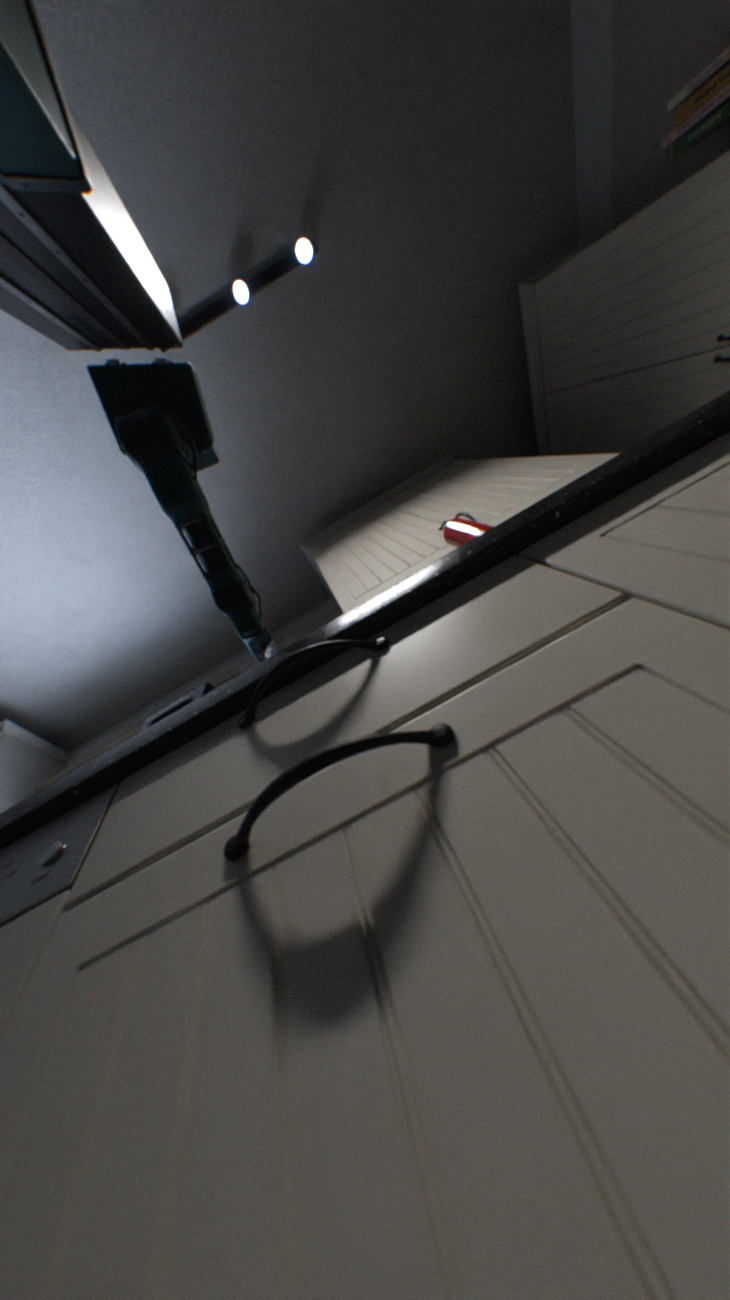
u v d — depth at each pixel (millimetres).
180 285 1251
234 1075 135
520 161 1302
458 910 142
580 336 1324
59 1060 171
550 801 156
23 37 202
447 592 342
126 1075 153
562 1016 109
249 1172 115
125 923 216
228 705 348
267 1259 100
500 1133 98
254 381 1446
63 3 928
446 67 1144
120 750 366
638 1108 91
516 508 930
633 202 1255
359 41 1075
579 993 111
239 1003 153
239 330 1353
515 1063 106
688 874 119
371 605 349
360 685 289
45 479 1444
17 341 1224
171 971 179
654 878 122
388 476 1784
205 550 733
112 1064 160
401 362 1540
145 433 611
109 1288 110
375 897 160
